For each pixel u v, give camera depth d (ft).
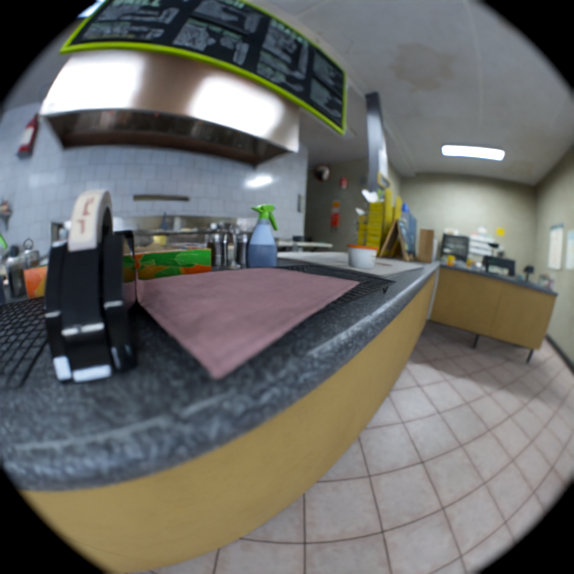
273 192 10.143
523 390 2.215
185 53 1.233
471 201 9.820
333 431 1.053
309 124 8.163
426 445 2.104
